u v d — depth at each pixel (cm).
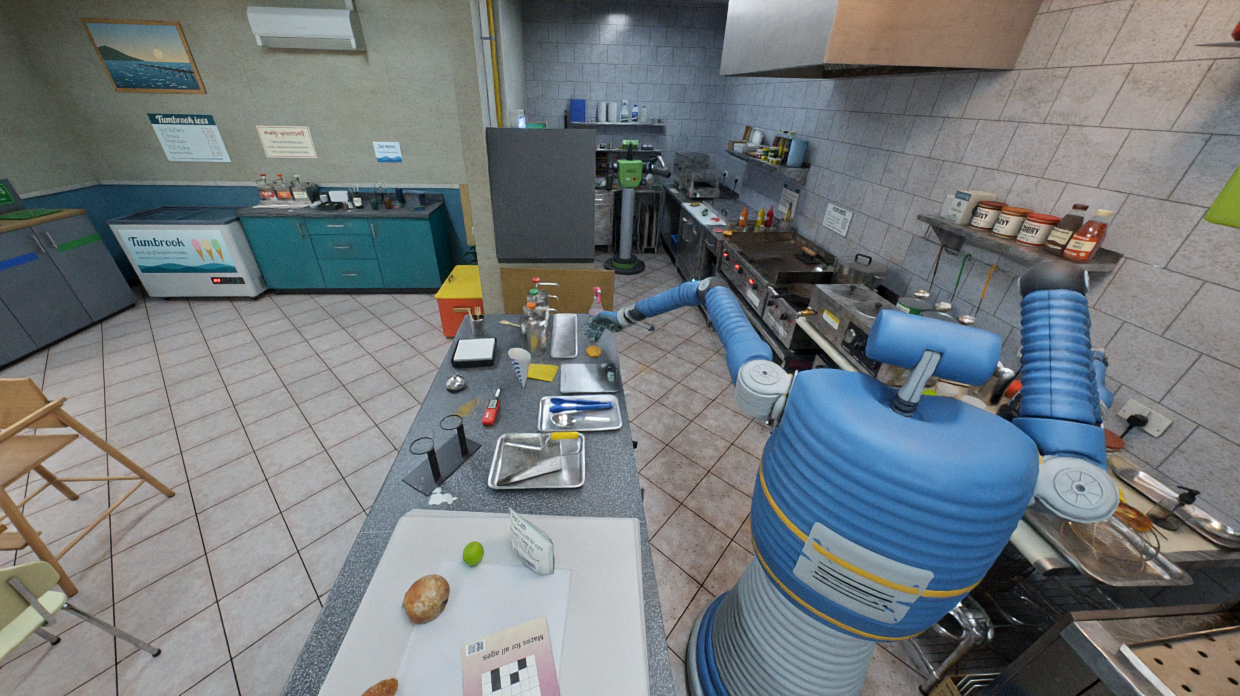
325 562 193.0
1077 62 157.5
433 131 413.9
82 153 404.3
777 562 100.6
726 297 130.4
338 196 422.5
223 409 282.6
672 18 486.7
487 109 280.2
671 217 604.4
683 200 486.8
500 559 108.3
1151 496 129.1
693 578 190.6
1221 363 122.9
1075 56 158.1
